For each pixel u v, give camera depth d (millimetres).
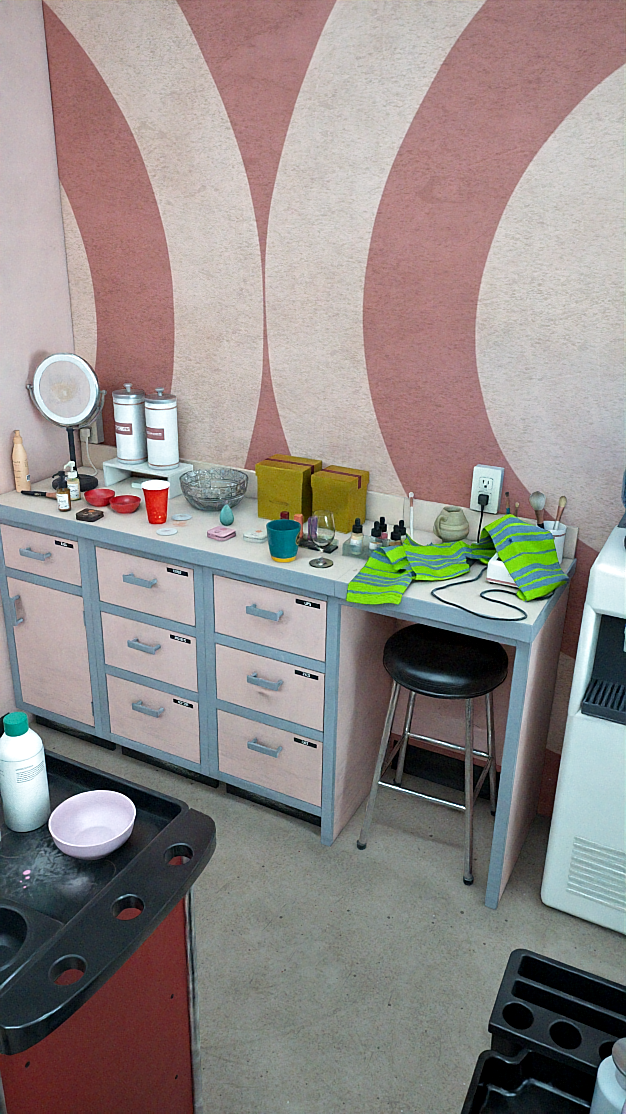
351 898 2194
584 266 1965
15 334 2519
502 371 2132
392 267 2174
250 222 2316
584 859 2058
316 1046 1811
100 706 2625
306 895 2201
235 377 2502
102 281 2610
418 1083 1741
